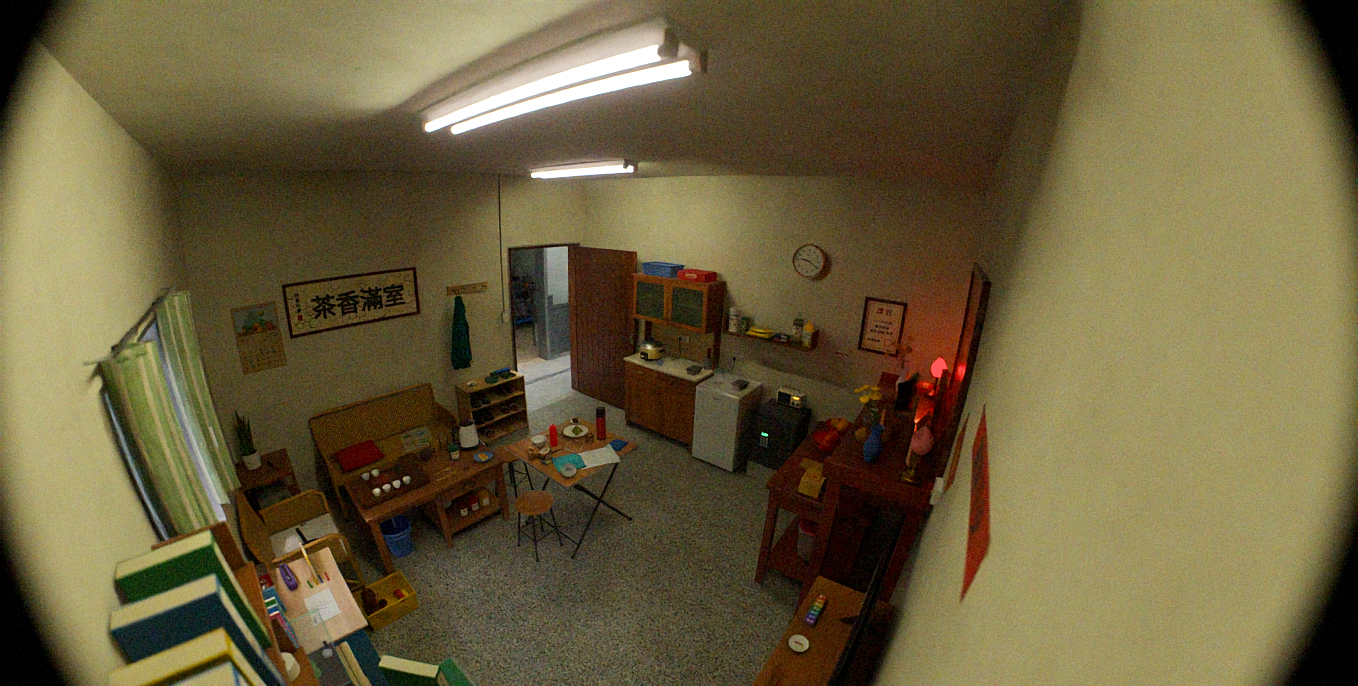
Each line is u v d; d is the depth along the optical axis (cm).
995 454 68.2
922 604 94.4
